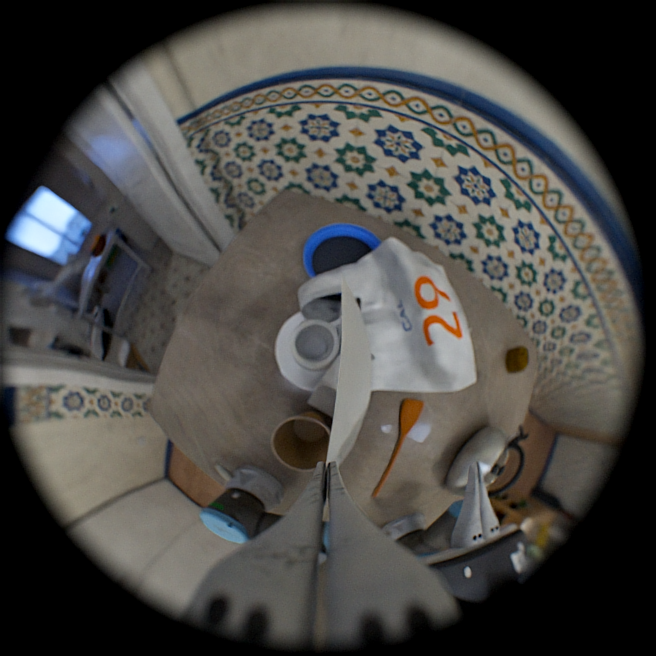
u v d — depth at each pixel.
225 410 0.354
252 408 0.355
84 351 0.974
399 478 0.300
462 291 0.398
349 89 0.102
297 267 0.424
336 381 0.301
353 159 0.351
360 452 0.325
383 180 0.378
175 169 0.324
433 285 0.298
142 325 1.223
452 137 0.122
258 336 0.390
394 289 0.353
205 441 0.334
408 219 0.461
